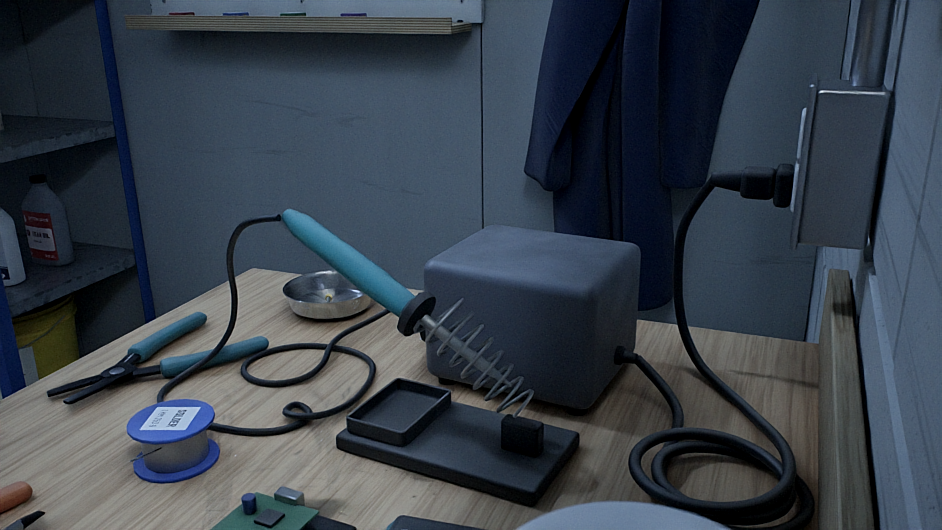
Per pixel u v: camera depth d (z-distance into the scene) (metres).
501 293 0.598
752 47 1.451
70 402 0.619
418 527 0.422
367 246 1.882
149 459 0.539
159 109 1.973
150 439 0.525
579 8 1.391
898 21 0.585
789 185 0.592
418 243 1.830
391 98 1.740
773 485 0.524
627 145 1.451
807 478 0.531
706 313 1.638
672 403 0.602
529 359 0.604
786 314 1.581
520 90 1.631
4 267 1.866
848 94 0.543
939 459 0.273
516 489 0.506
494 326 0.610
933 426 0.289
